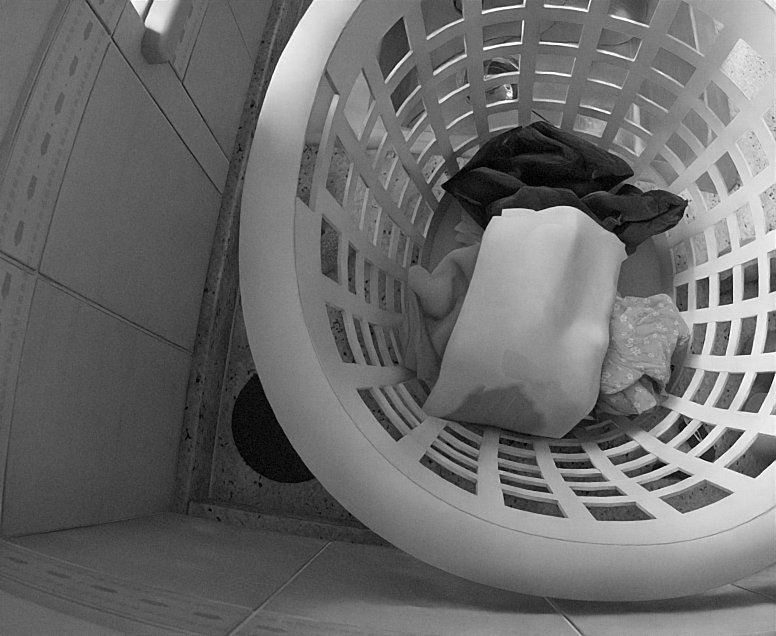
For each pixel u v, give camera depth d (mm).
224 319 592
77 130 321
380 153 499
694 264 562
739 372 466
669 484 566
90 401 370
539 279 490
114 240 384
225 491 583
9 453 281
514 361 484
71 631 193
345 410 330
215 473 587
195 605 247
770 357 432
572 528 331
